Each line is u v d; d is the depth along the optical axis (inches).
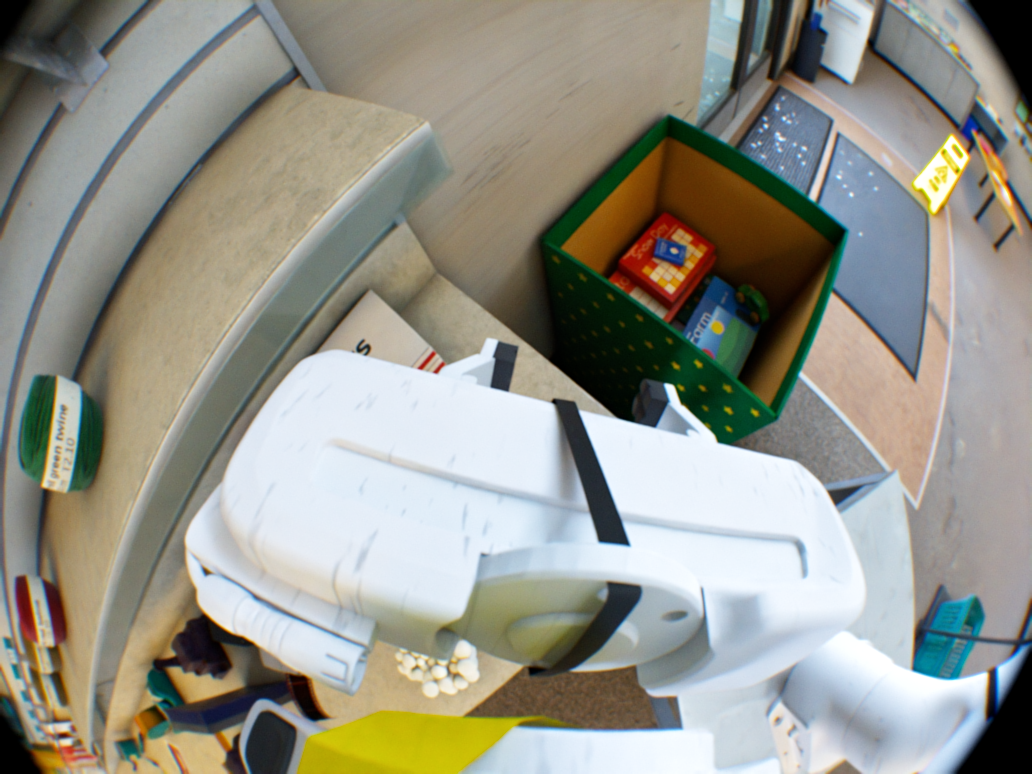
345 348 17.42
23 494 5.54
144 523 5.22
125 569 5.00
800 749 7.55
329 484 3.20
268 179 6.46
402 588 2.50
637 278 40.24
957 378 33.06
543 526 3.28
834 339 44.60
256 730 2.16
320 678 2.18
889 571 10.21
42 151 2.92
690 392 28.65
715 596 2.63
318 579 2.48
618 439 4.25
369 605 2.51
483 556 2.86
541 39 15.89
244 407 16.42
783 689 10.29
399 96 13.33
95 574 4.67
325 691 15.52
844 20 40.53
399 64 12.15
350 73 10.99
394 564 2.62
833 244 25.28
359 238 6.40
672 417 5.66
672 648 2.94
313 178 5.91
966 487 26.54
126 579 5.09
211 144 8.35
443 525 3.12
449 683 12.70
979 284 32.99
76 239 5.71
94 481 5.50
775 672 2.71
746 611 2.28
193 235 6.82
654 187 39.48
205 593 2.30
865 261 45.92
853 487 14.91
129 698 14.93
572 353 45.92
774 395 23.62
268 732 2.10
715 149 29.68
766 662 2.45
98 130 4.54
